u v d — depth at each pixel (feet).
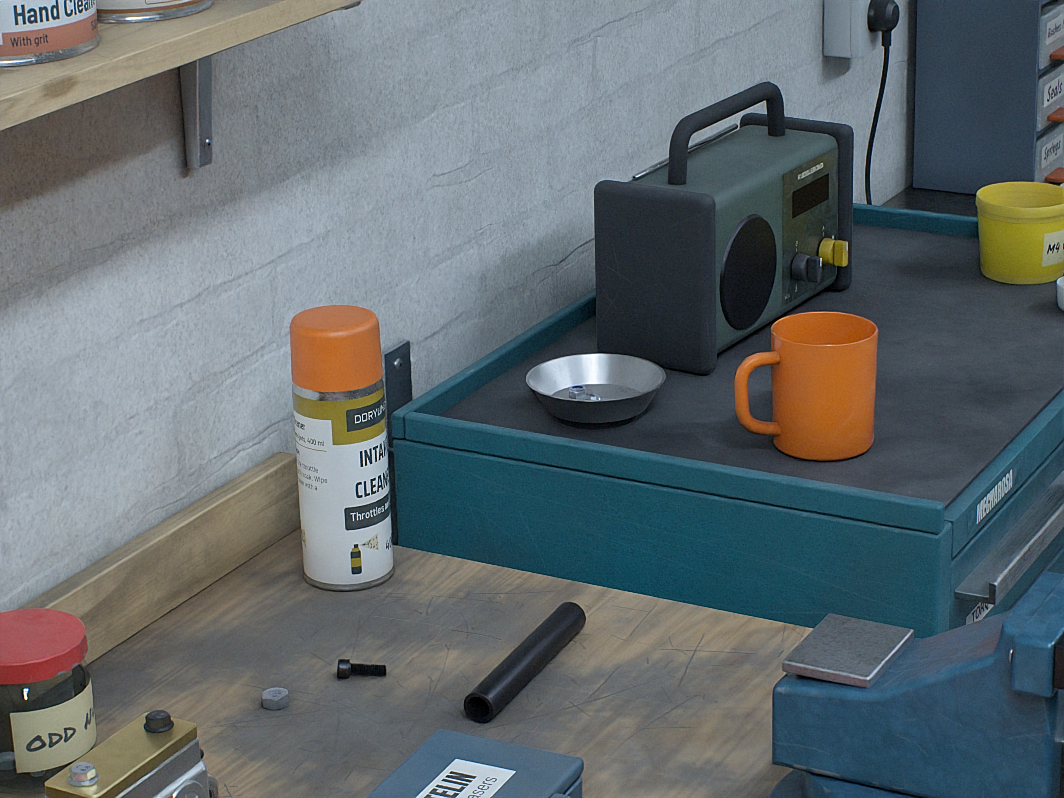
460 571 6.211
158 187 5.865
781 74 8.960
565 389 6.847
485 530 6.641
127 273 5.809
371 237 6.715
